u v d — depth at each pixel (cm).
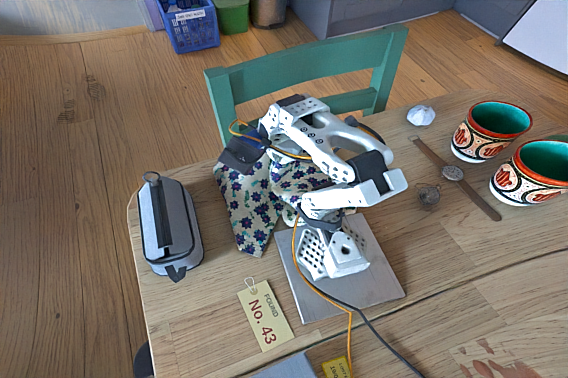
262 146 44.2
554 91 182.6
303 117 36.5
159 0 202.7
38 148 160.4
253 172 54.4
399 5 206.7
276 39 215.4
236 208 52.3
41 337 112.5
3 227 135.9
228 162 40.8
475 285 48.0
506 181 52.9
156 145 161.8
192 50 205.8
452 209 55.5
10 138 163.8
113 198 143.8
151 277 48.8
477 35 215.5
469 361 42.6
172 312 45.9
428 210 55.4
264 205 55.0
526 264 50.0
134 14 231.7
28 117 172.4
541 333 44.8
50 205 141.8
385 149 30.5
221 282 48.3
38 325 114.5
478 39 213.0
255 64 54.8
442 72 195.0
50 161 155.8
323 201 35.7
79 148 160.5
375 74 69.2
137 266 49.8
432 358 42.6
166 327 44.7
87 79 191.1
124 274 124.1
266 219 53.7
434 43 212.1
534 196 51.4
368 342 43.6
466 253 50.9
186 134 166.1
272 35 218.2
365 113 78.3
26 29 214.9
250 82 57.3
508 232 53.0
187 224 47.7
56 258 128.0
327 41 58.6
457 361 42.5
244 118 173.0
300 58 58.4
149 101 180.3
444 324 44.9
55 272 124.8
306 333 44.2
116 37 215.7
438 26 222.9
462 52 206.0
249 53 206.4
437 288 47.7
